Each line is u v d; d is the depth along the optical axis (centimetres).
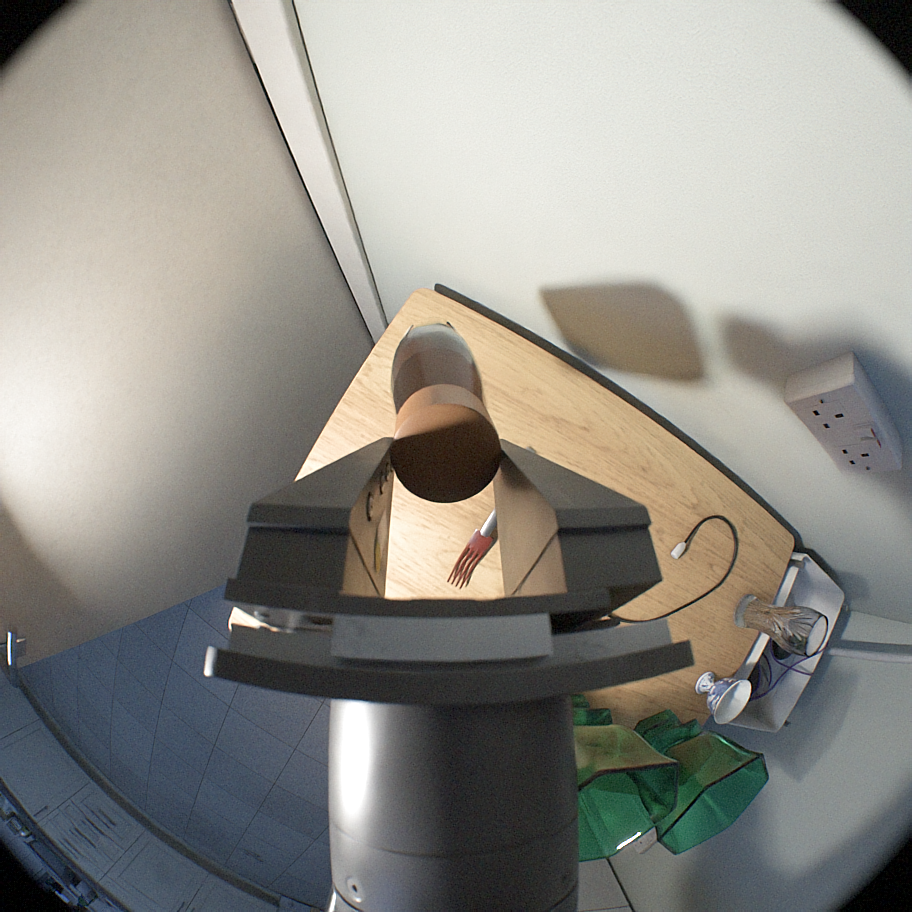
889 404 14.8
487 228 32.2
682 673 42.2
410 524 43.1
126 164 14.1
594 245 26.9
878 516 24.9
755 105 7.4
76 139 7.9
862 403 15.4
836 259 11.5
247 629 6.0
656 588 43.3
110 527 35.8
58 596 27.0
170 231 23.7
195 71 11.9
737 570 43.9
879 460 17.1
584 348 44.3
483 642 5.8
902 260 6.6
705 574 43.7
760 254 16.4
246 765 103.3
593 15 7.5
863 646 43.6
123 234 18.8
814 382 19.8
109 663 103.8
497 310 47.5
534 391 45.0
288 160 30.2
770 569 44.0
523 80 14.3
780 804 34.7
